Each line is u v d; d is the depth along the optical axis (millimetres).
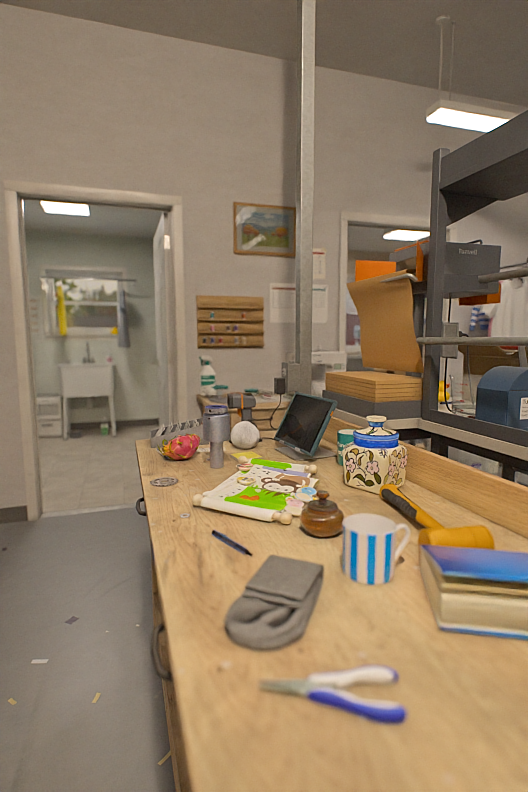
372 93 3310
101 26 2731
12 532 2753
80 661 1654
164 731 1359
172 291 3117
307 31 1583
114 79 2785
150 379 5988
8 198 2674
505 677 498
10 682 1554
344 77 3231
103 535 2707
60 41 2675
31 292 5438
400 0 2551
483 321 3718
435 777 385
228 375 3228
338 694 456
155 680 1561
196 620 599
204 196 3031
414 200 3520
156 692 1508
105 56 2756
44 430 5345
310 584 625
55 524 2869
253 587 618
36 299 5433
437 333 1443
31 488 2902
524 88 3457
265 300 3246
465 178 1286
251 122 3069
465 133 3589
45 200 2817
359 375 1673
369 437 1075
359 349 6964
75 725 1381
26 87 2650
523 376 1237
